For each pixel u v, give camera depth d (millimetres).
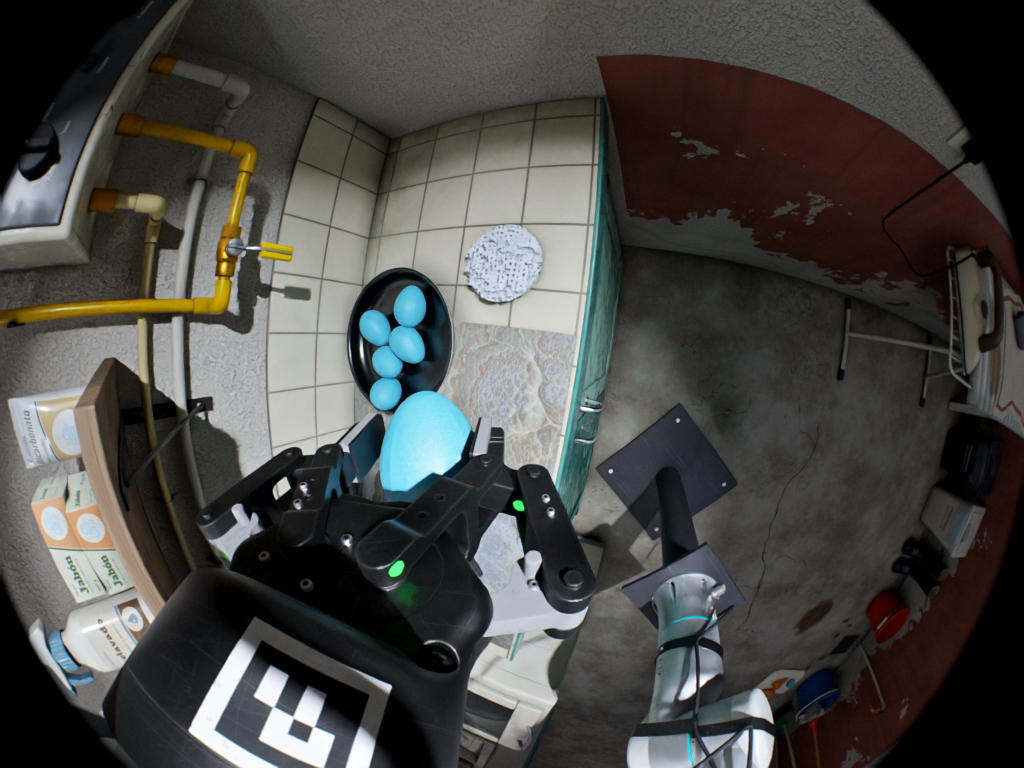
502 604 67
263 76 245
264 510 94
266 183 362
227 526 76
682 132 392
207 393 362
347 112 431
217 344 367
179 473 316
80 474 87
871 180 199
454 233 511
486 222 482
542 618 64
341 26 197
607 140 412
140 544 123
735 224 677
